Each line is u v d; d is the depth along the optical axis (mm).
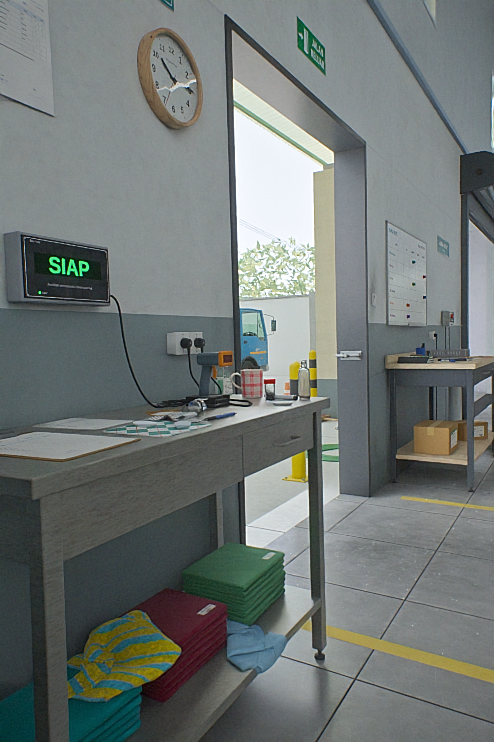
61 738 933
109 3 1674
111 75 1680
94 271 1538
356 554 2795
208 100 2117
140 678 1268
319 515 1859
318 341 7393
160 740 1237
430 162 5284
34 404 1444
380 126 3949
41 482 867
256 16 2427
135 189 1770
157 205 1862
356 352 3744
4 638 1378
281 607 1816
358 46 3539
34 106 1435
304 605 1826
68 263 1460
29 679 1443
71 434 1234
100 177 1641
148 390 1827
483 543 2907
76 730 1132
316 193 7275
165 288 1900
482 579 2485
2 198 1364
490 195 6917
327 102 3116
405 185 4536
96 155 1627
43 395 1468
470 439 3820
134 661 1333
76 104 1563
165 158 1898
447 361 4071
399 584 2450
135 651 1347
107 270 1581
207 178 2113
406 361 4029
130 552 1759
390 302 4161
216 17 2162
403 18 4417
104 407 1657
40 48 1452
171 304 1929
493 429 4914
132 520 1088
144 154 1806
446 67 5840
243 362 12034
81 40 1580
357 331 3735
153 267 1846
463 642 1987
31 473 888
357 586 2439
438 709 1642
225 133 2220
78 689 1244
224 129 2213
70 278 1466
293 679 1794
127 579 1749
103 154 1651
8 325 1378
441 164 5704
